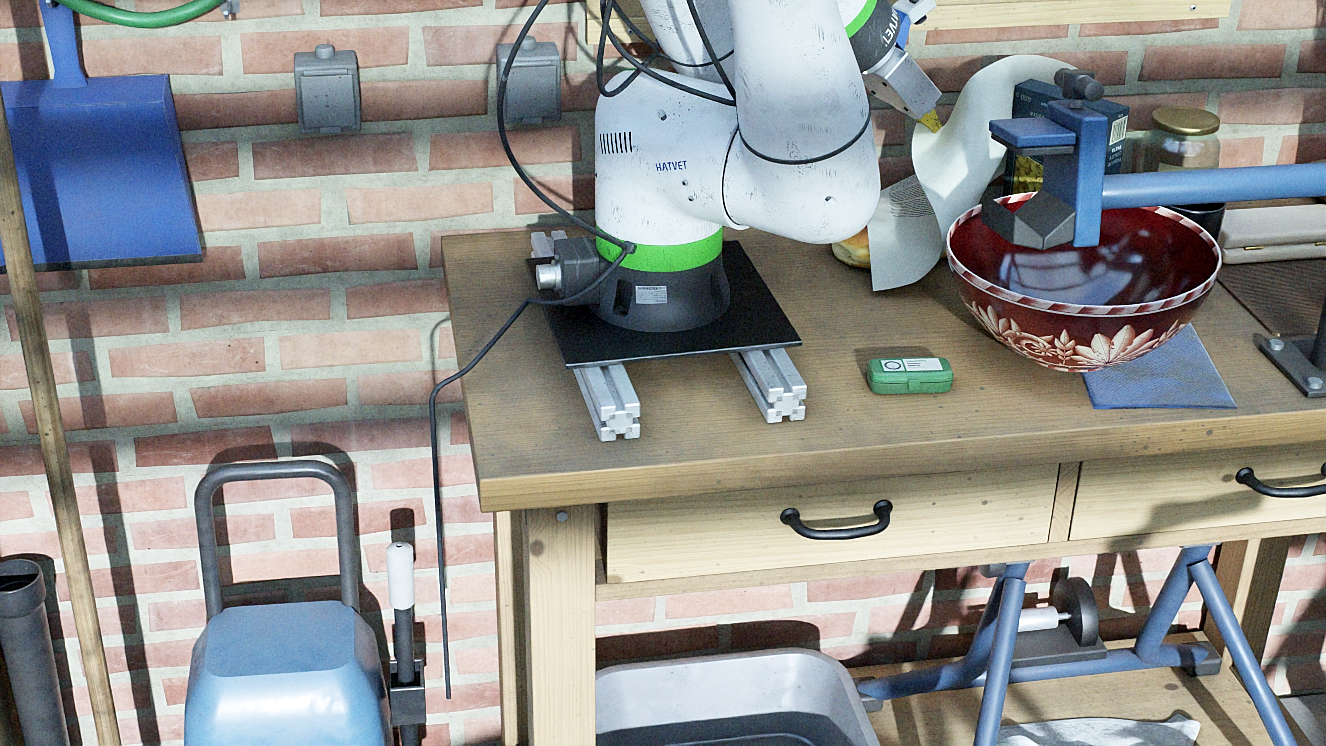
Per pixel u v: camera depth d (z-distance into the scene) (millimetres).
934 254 1987
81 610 2018
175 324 2111
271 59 1964
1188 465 1846
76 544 1975
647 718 2375
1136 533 1880
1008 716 2470
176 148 1939
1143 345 1745
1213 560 2604
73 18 1873
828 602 2515
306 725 2084
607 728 2354
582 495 1668
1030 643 2480
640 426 1727
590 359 1750
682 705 2377
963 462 1731
